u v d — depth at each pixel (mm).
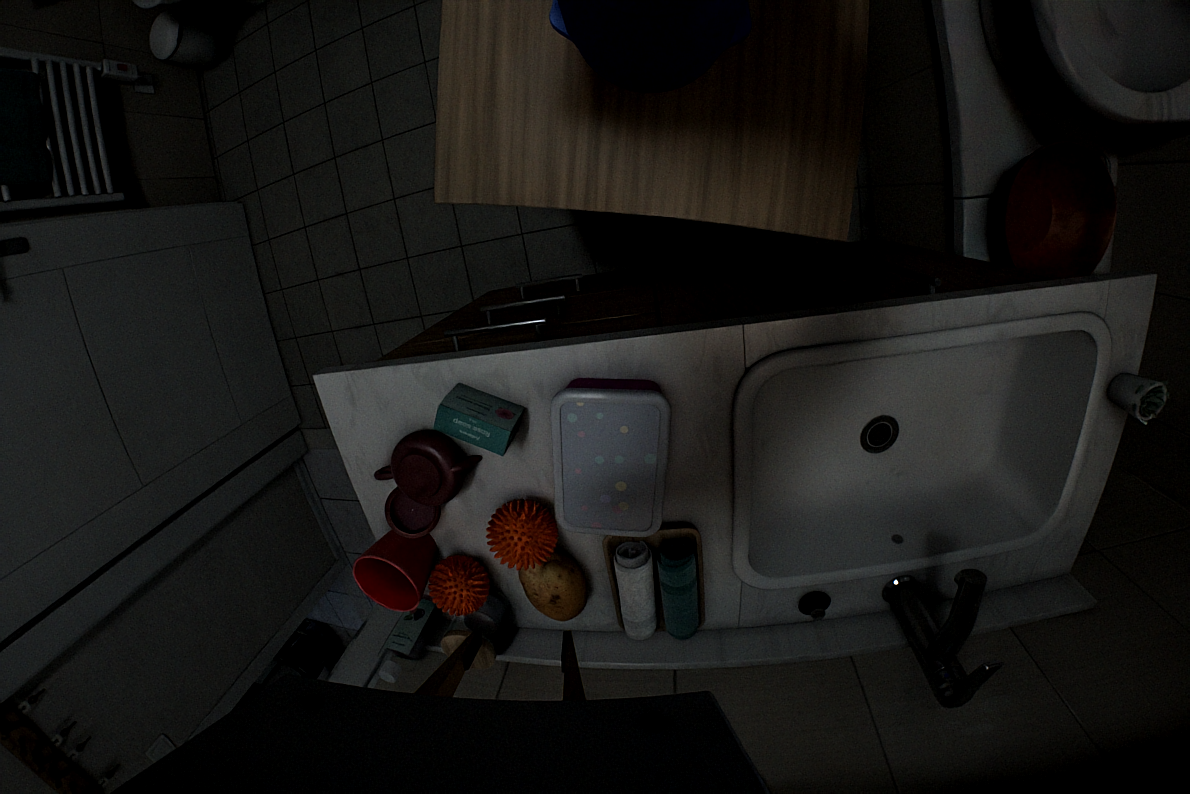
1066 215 556
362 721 94
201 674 1129
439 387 532
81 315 900
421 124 1267
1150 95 329
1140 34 372
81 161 914
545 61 381
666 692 497
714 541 515
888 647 443
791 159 359
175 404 1180
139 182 1174
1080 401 353
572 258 1297
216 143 1449
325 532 1893
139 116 1154
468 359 511
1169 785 169
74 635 754
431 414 547
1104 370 324
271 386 1602
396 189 1349
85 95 958
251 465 1487
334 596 2139
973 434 514
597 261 1283
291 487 1758
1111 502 479
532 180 420
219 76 1358
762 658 492
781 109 347
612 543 537
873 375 532
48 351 807
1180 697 218
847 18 304
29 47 771
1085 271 521
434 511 575
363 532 1884
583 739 89
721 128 366
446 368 521
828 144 346
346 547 1955
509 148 415
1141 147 455
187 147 1359
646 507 453
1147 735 211
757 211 381
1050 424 401
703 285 797
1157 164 432
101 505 897
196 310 1285
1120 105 349
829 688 430
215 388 1341
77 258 888
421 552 572
